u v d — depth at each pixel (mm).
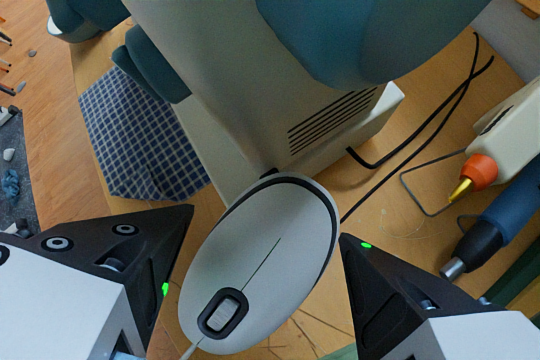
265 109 89
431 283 73
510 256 215
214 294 90
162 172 290
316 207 95
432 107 271
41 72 1448
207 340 92
